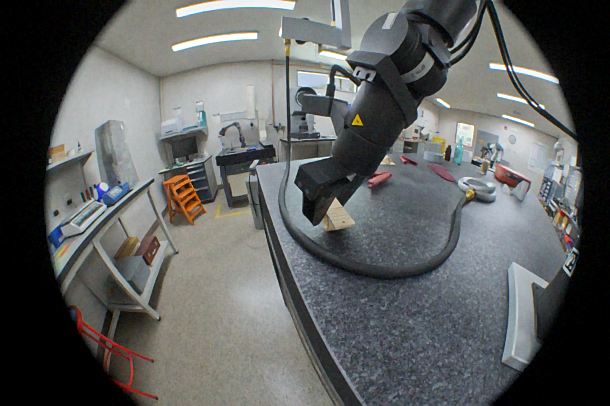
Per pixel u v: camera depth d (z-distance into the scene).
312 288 0.136
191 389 0.260
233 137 2.669
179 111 1.971
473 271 0.117
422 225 0.216
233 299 0.949
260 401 0.336
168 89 1.665
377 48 0.083
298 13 0.977
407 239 0.190
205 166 2.130
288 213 0.241
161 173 1.747
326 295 0.128
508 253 0.115
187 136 2.243
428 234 0.194
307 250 0.183
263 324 0.805
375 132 0.124
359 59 0.092
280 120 2.914
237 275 1.163
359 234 0.208
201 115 1.994
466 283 0.107
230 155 1.855
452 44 0.057
